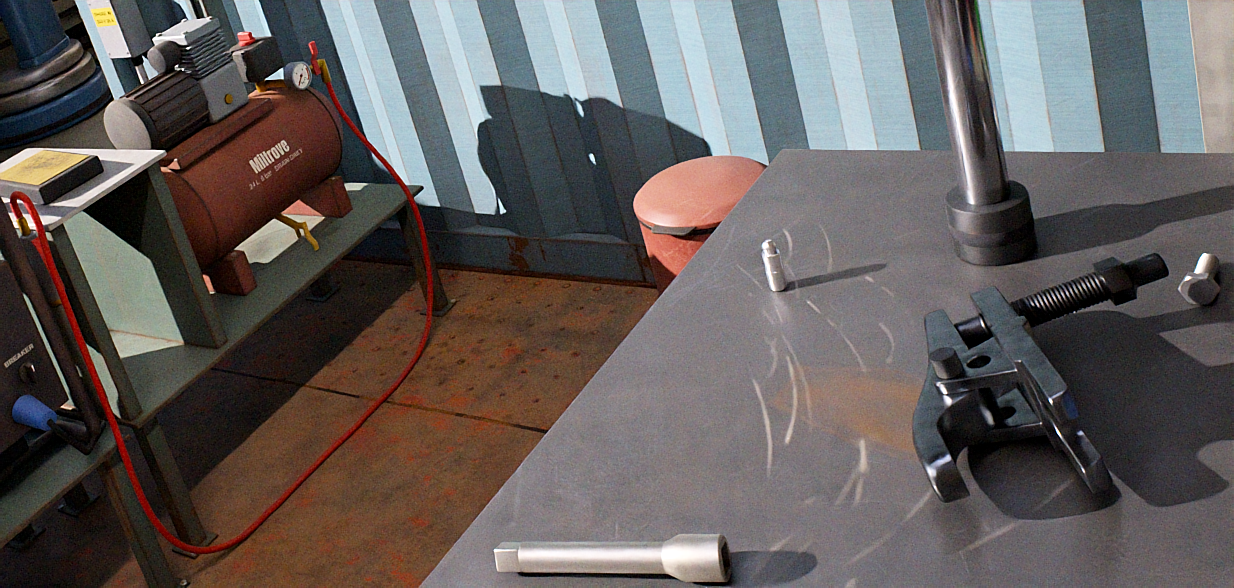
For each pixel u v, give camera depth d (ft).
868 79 7.170
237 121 8.433
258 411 8.899
